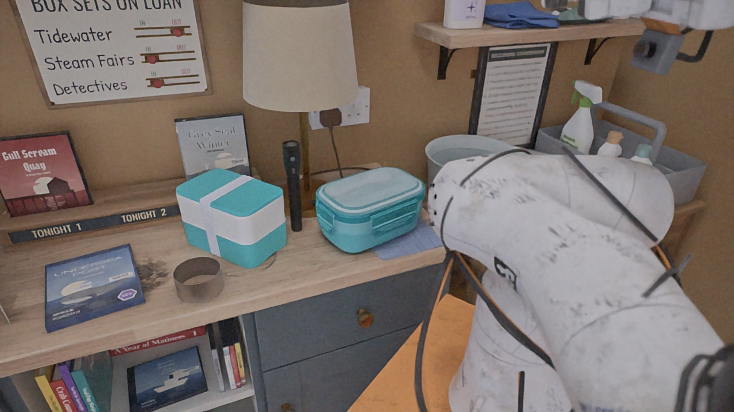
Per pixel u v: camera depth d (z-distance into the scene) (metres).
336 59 0.822
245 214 0.778
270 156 1.113
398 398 0.675
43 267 0.826
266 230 0.835
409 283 0.930
